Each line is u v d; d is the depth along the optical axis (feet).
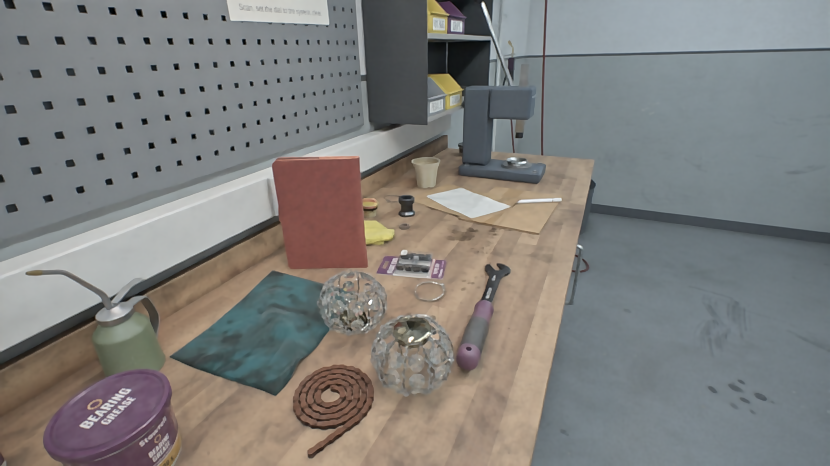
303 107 3.017
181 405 1.679
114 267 1.859
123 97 1.889
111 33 1.803
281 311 2.219
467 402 1.647
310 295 2.406
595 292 7.436
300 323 2.145
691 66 8.846
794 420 4.813
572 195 3.888
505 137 9.689
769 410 4.954
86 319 1.946
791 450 4.464
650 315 6.757
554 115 10.518
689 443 4.580
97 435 1.244
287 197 2.506
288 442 1.503
